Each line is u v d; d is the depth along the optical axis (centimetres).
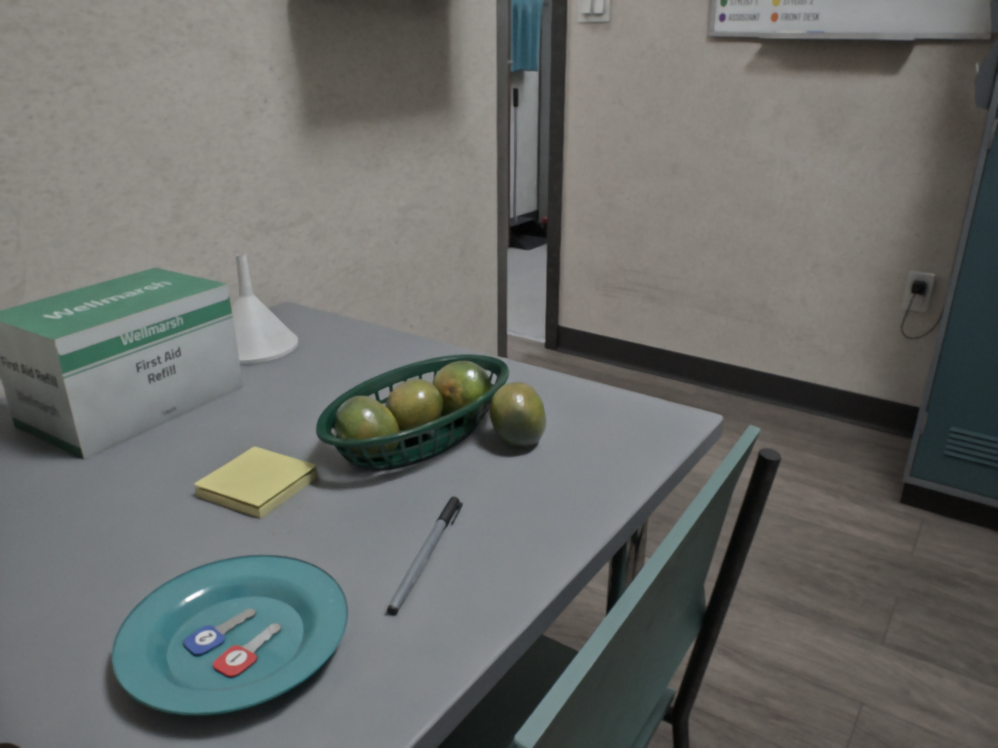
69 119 86.3
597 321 283.7
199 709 44.0
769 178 231.2
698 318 260.1
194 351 82.5
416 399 73.6
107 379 74.3
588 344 289.0
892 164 210.7
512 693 85.5
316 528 63.5
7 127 81.2
